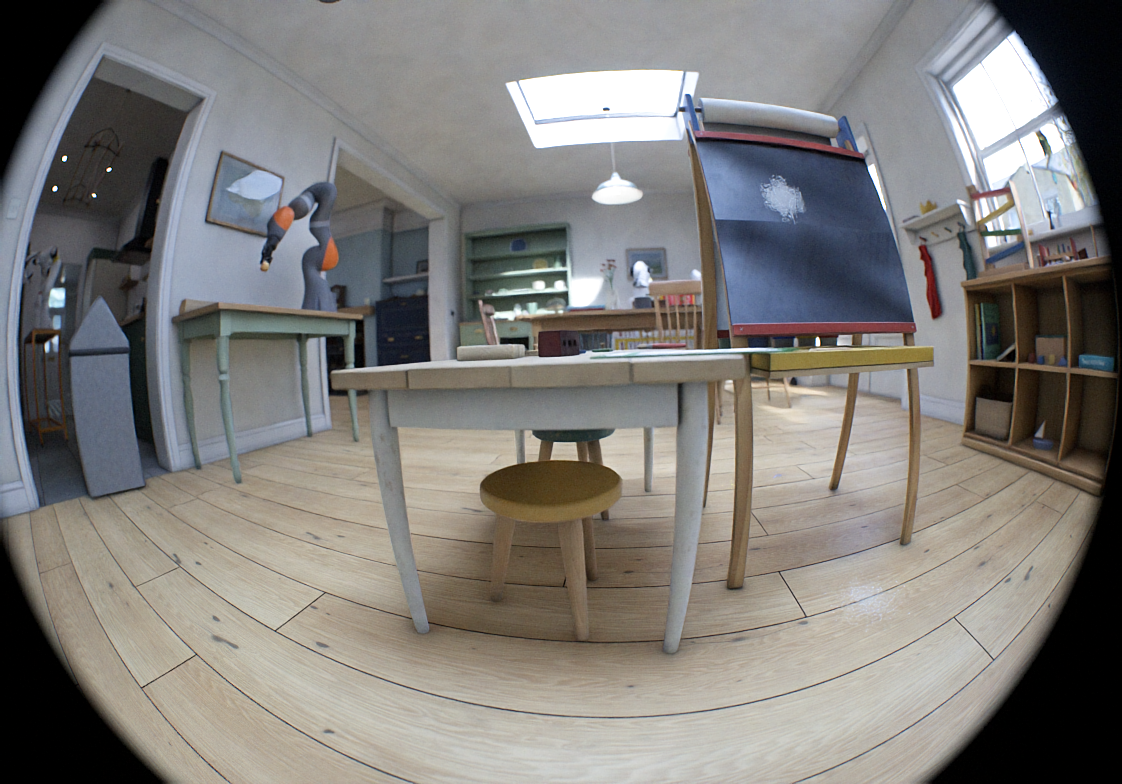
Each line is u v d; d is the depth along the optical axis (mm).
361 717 329
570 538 589
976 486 620
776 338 1025
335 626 550
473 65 2239
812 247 726
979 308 925
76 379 616
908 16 660
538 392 516
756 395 3375
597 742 319
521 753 302
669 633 500
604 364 461
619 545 945
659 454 1792
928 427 1384
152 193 2116
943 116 901
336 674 414
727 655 460
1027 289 572
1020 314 600
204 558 641
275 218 1619
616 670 478
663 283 2333
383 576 777
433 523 1115
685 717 341
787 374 615
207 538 750
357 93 2305
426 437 2384
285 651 430
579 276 5145
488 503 614
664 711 363
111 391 816
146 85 704
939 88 842
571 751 304
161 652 243
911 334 649
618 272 5056
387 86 2314
